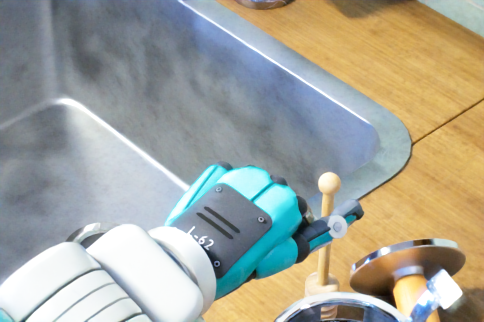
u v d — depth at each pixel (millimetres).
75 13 1142
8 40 1138
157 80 1086
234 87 1004
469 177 858
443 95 928
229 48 988
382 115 905
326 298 651
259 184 580
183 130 1087
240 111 1011
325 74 941
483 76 946
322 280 739
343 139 927
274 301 768
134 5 1065
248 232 560
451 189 849
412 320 637
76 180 1123
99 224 1078
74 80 1191
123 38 1099
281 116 973
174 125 1095
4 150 1152
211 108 1041
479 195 845
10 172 1129
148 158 1145
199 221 558
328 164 953
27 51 1160
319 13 1006
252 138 1014
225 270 551
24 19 1139
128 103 1138
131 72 1112
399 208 833
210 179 584
